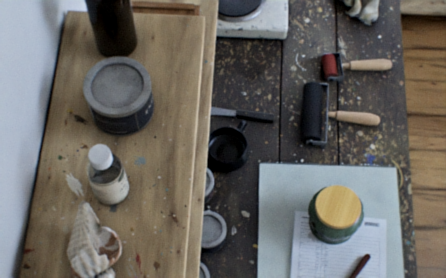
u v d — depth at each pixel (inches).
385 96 73.62
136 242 36.14
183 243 36.13
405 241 66.92
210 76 55.14
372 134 71.73
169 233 36.35
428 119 112.06
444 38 118.62
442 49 117.71
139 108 36.97
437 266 101.84
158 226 36.51
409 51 117.47
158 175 37.73
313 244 66.28
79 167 37.90
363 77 74.59
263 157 70.57
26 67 35.58
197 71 40.50
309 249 66.07
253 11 74.90
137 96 37.08
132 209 36.90
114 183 34.70
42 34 38.10
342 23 77.51
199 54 40.99
